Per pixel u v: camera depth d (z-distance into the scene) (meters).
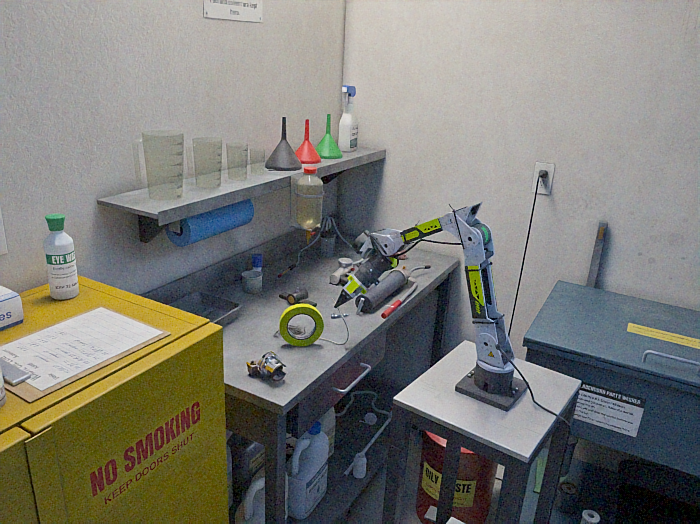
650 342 1.736
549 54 2.024
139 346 1.140
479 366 1.425
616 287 2.132
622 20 1.886
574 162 2.084
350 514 2.235
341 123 2.309
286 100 2.124
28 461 0.886
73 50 1.345
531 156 2.152
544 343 1.706
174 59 1.619
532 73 2.069
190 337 1.202
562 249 2.191
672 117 1.893
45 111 1.317
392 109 2.371
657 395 1.600
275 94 2.059
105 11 1.396
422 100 2.298
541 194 2.173
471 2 2.103
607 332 1.786
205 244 1.902
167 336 1.193
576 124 2.045
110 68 1.444
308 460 1.933
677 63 1.844
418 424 1.382
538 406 1.401
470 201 2.317
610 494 2.157
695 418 1.566
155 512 1.186
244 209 1.780
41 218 1.366
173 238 1.631
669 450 1.625
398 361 2.705
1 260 1.300
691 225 1.954
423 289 2.079
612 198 2.054
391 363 2.728
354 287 1.505
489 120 2.191
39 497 0.917
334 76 2.379
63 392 0.986
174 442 1.193
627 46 1.900
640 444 1.662
